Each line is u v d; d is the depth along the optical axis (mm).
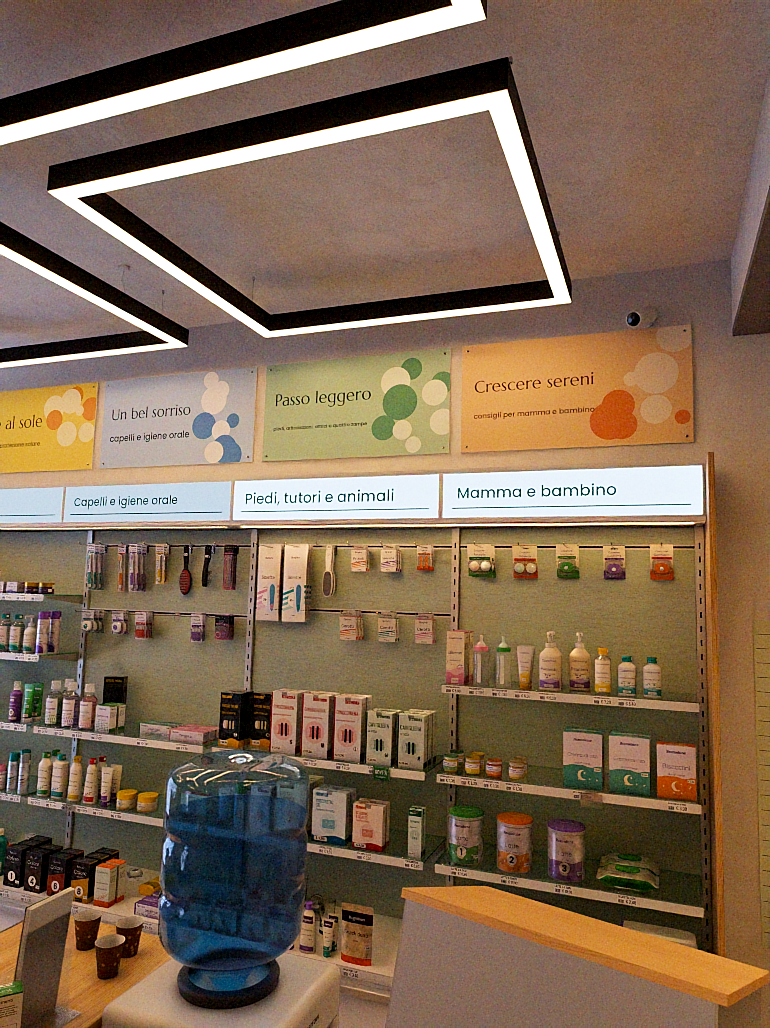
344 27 1425
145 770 3374
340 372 3256
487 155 2132
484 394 3005
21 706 3376
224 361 3500
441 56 1746
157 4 1614
